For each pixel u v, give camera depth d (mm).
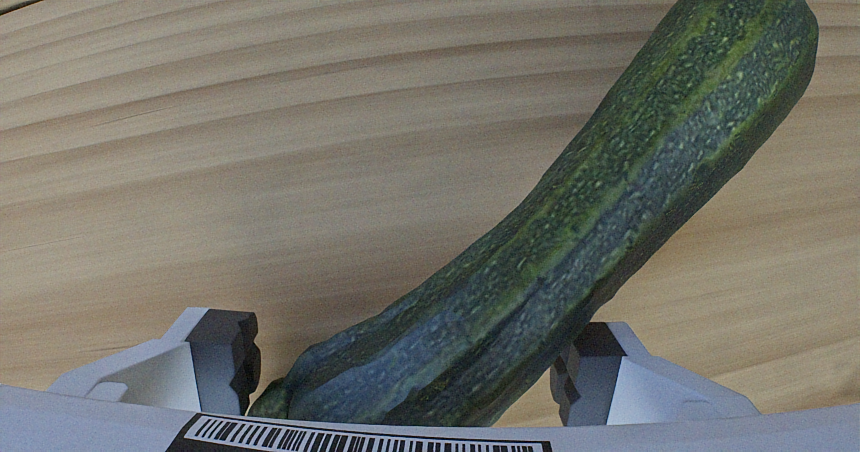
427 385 86
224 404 99
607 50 143
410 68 141
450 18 145
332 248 130
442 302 93
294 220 131
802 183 134
